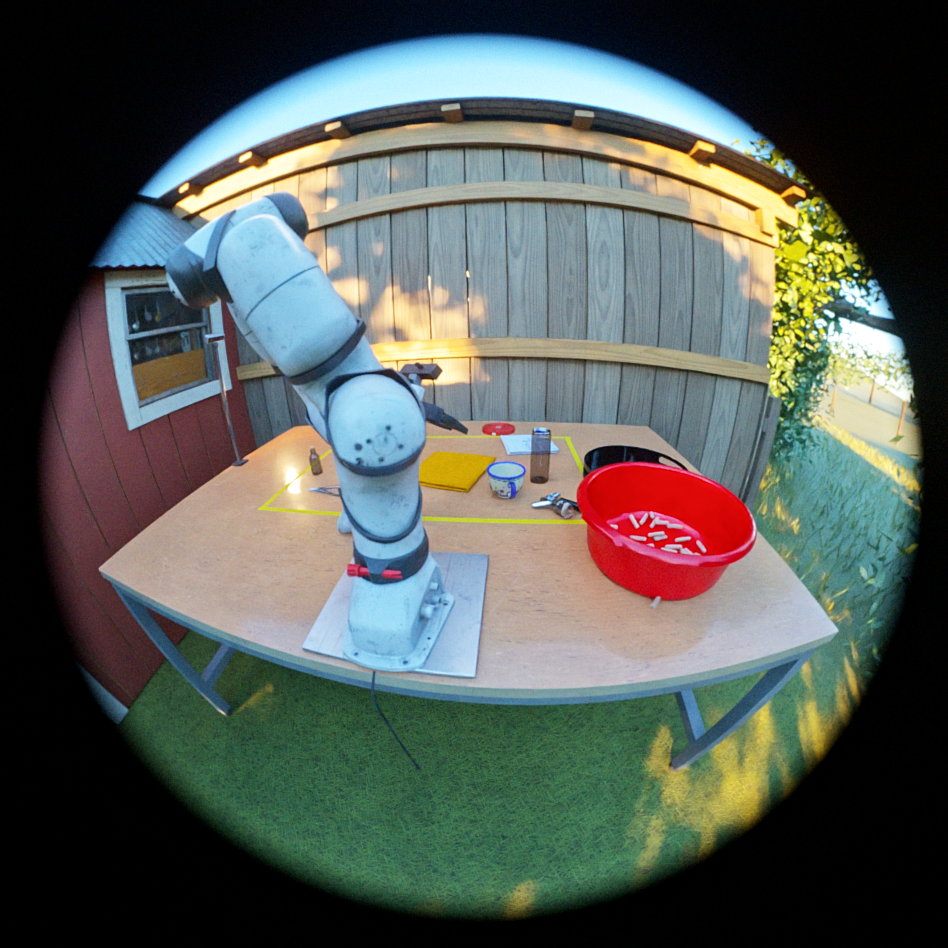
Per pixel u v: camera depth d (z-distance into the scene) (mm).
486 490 950
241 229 220
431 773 842
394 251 1353
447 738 978
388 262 1381
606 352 1434
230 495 943
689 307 1293
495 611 546
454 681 419
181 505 874
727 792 585
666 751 818
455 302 1449
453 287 1417
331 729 963
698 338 1352
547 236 1257
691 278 1224
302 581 601
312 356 317
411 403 326
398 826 644
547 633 495
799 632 381
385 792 758
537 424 1523
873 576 1125
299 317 285
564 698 433
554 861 525
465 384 1627
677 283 1251
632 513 789
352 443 302
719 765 693
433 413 698
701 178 918
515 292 1398
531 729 1003
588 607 540
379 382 332
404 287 1435
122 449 919
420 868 512
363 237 1324
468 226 1271
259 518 816
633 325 1388
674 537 696
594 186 1072
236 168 1040
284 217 291
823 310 1865
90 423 729
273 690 1076
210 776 628
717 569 465
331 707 1056
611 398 1565
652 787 702
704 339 1348
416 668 427
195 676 788
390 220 1283
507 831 639
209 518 806
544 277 1349
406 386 396
